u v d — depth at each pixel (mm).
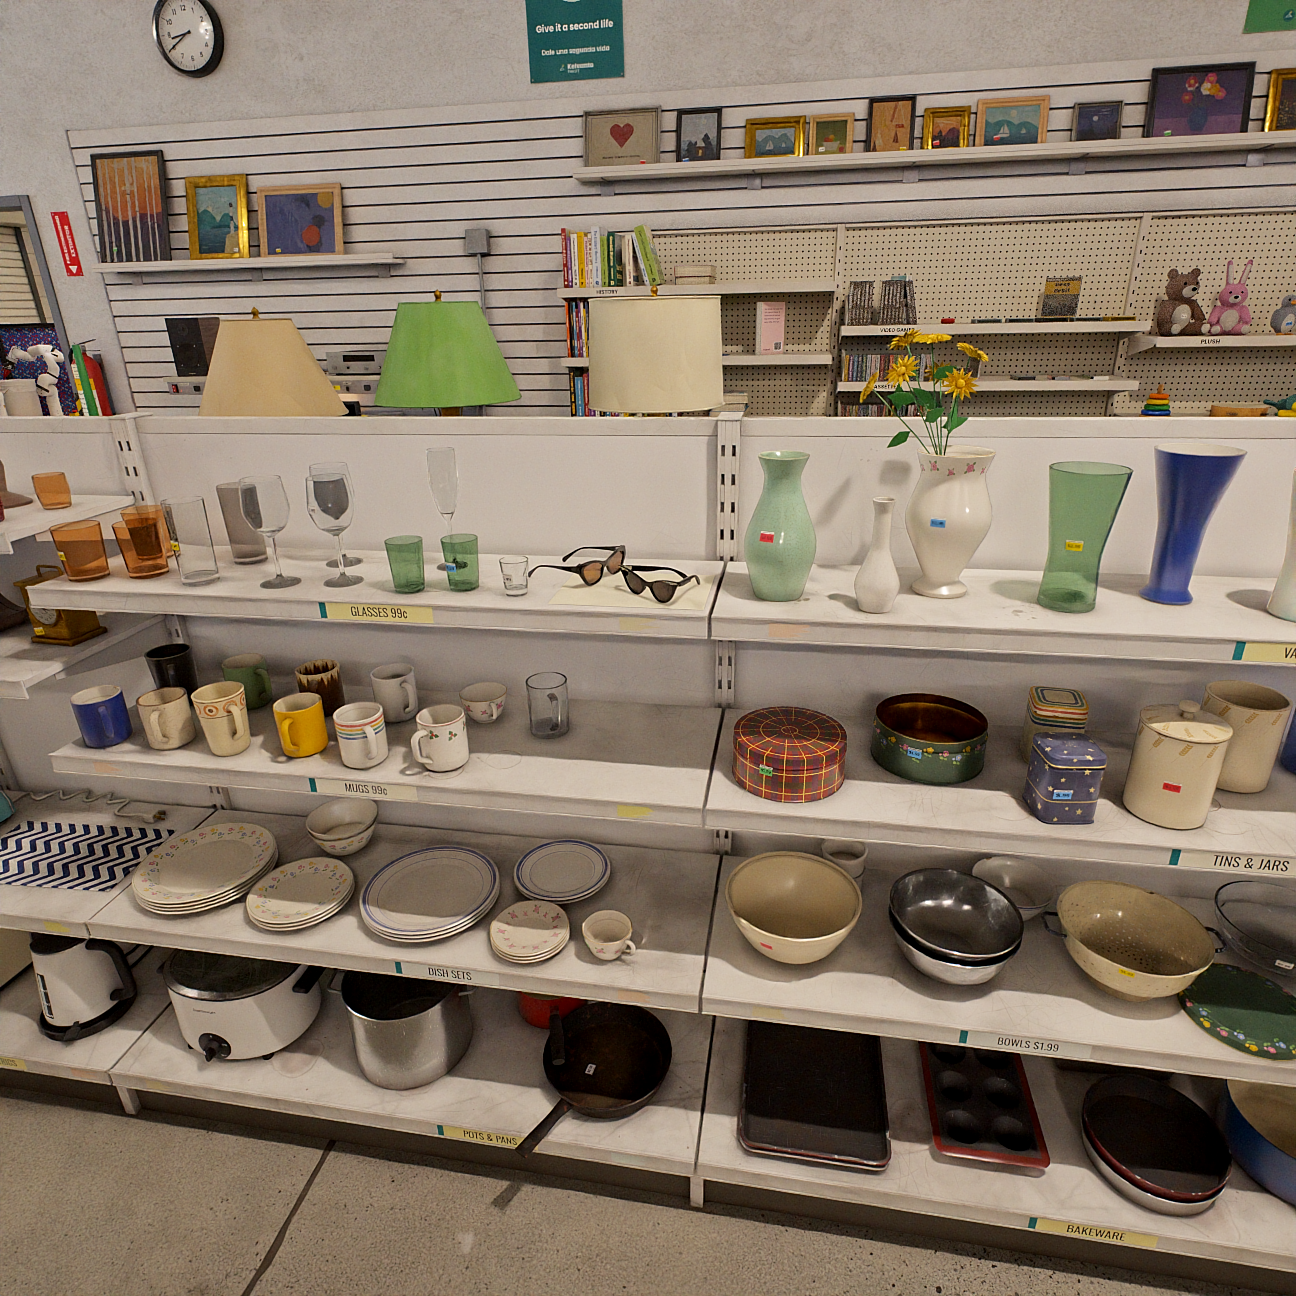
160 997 1855
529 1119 1556
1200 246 3289
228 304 4121
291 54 3656
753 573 1290
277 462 1618
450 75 3578
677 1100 1587
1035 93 3230
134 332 4279
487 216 3753
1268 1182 1394
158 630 1763
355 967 1517
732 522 1485
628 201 3628
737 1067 1654
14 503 1596
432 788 1377
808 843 1740
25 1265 1473
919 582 1324
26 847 1832
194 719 1624
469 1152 1617
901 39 3254
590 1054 1683
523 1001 1742
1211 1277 1397
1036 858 1659
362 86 3655
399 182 3763
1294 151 3159
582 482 1526
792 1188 1451
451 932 1521
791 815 1273
